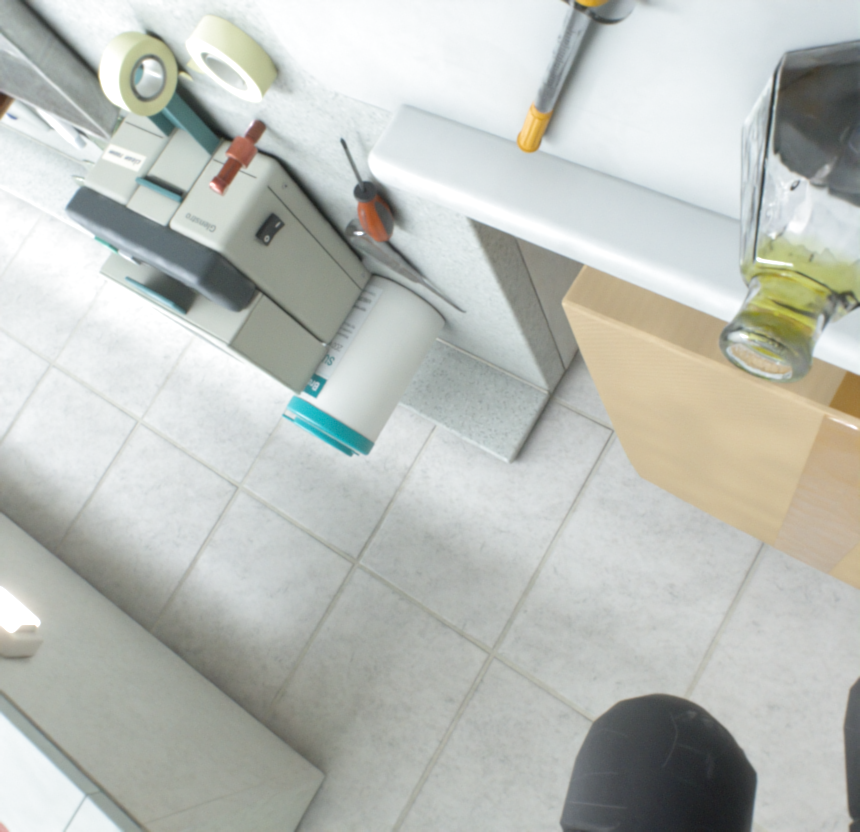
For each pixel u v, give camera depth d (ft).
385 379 2.753
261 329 2.402
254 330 2.377
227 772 2.511
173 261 2.146
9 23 2.108
